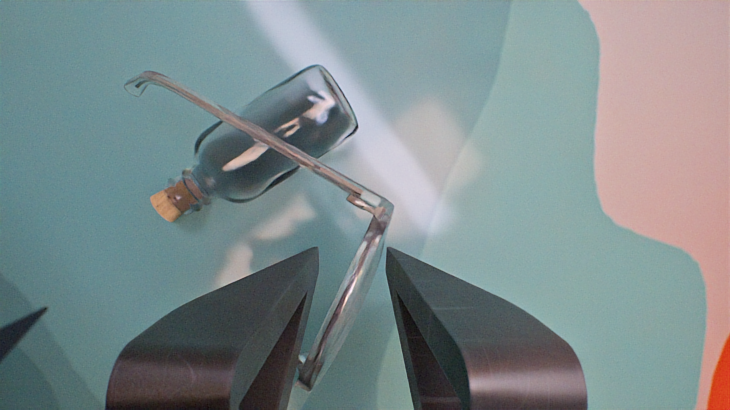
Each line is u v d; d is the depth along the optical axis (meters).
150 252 0.221
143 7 0.217
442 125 0.233
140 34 0.217
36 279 0.217
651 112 0.243
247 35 0.222
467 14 0.232
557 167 0.239
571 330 0.243
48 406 0.219
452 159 0.234
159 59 0.218
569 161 0.240
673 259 0.247
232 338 0.075
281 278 0.108
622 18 0.240
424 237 0.234
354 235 0.230
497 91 0.235
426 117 0.232
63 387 0.219
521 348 0.072
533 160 0.238
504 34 0.234
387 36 0.228
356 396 0.233
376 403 0.234
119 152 0.218
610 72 0.240
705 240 0.249
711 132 0.247
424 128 0.232
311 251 0.136
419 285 0.104
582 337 0.244
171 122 0.220
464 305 0.091
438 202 0.234
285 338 0.115
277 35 0.223
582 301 0.243
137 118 0.218
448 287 0.102
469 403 0.069
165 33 0.218
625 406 0.247
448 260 0.235
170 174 0.221
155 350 0.070
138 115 0.218
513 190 0.237
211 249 0.224
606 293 0.244
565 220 0.241
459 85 0.233
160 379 0.067
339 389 0.232
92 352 0.220
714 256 0.249
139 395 0.067
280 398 0.102
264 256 0.226
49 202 0.216
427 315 0.093
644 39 0.241
